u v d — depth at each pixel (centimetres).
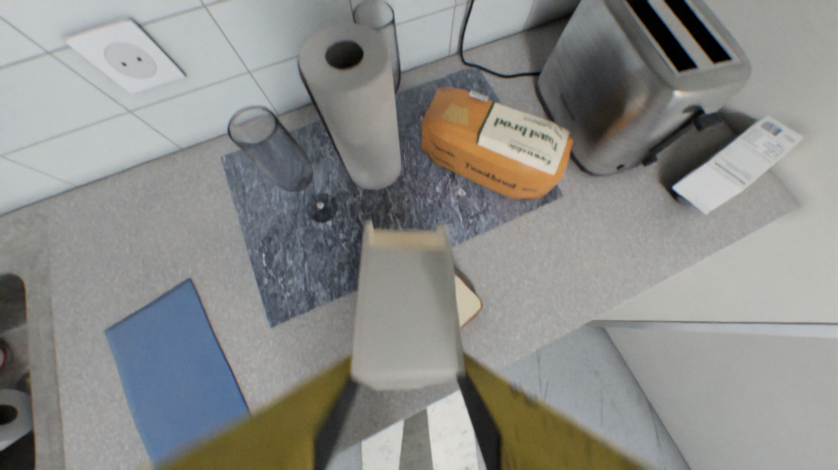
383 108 32.2
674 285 80.7
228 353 41.4
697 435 102.9
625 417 119.8
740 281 64.3
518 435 6.1
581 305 44.2
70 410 38.9
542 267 45.9
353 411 39.4
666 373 105.0
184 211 47.9
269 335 42.2
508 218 48.0
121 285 44.1
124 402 39.3
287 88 49.8
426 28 50.9
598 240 47.4
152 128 45.6
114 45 33.6
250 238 46.3
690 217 48.9
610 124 41.4
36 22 29.7
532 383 123.3
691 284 75.8
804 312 55.6
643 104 36.2
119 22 32.2
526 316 43.6
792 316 57.7
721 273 67.5
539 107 55.4
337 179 49.7
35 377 39.8
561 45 46.4
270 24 39.7
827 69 41.4
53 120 38.5
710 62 34.3
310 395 7.9
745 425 83.4
